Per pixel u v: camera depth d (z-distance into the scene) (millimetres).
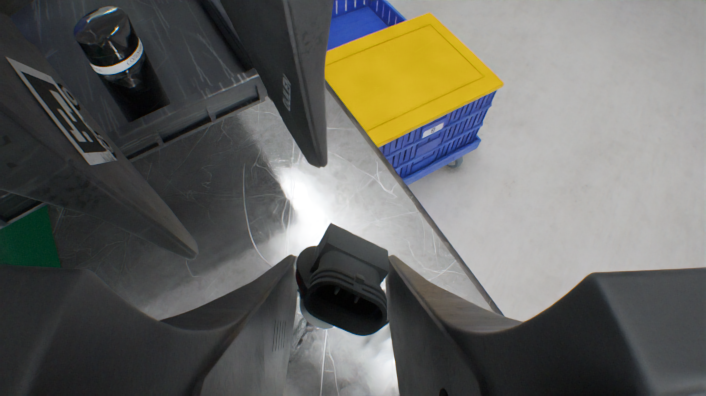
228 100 248
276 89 110
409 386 102
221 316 75
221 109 251
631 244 1191
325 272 113
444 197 1257
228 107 253
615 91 1494
